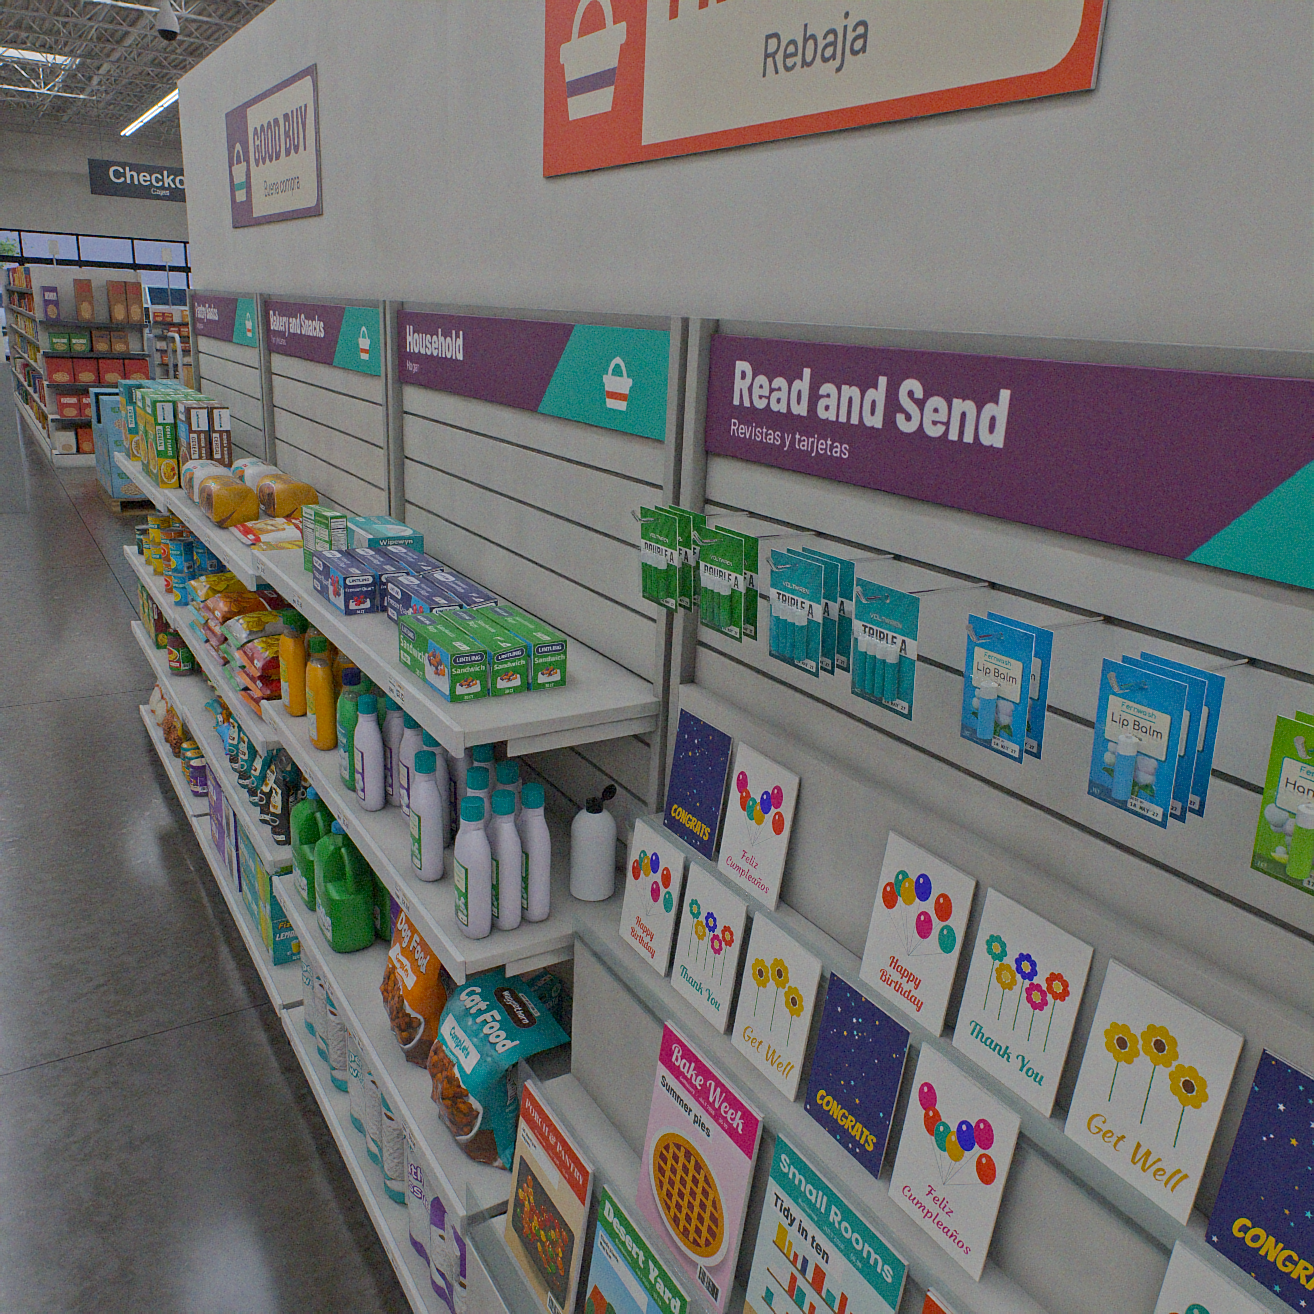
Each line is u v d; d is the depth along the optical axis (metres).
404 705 1.623
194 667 4.017
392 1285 2.156
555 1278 1.520
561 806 2.008
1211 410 0.868
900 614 1.010
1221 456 0.865
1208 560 0.885
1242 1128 0.887
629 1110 1.538
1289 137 0.840
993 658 0.925
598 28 1.647
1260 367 0.846
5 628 6.081
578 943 1.616
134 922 3.339
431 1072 1.840
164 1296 2.107
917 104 1.140
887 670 1.019
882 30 1.168
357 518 2.385
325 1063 2.581
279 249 3.353
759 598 1.422
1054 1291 1.018
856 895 1.287
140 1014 2.919
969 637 0.944
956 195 1.119
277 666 2.679
